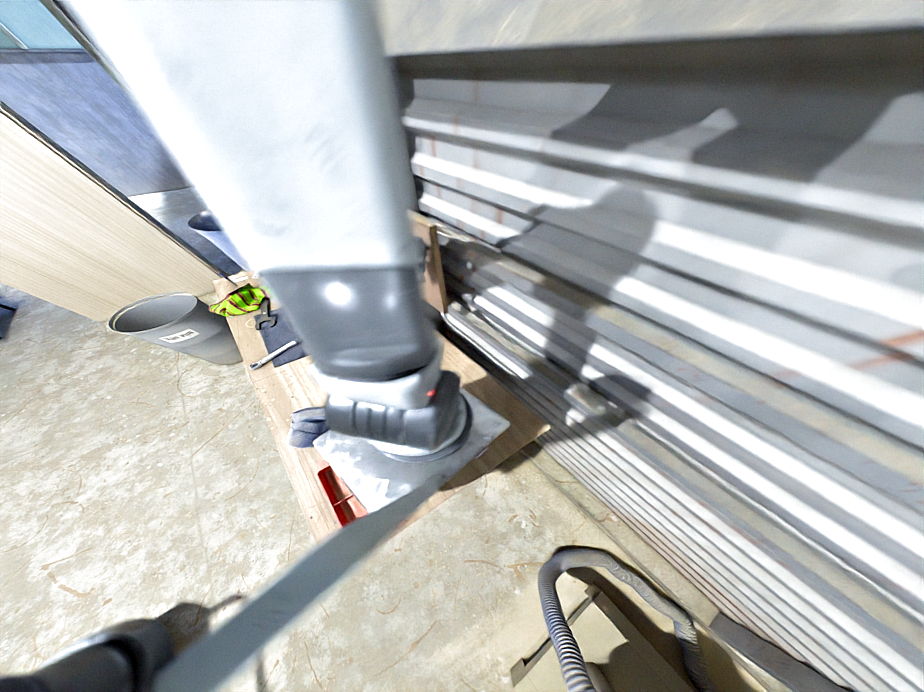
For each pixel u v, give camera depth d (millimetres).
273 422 619
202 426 1433
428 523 1114
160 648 59
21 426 1451
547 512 1134
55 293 1782
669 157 207
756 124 177
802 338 235
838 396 229
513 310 553
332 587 65
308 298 110
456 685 823
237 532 1104
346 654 870
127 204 1650
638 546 965
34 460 1323
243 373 1676
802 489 316
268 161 76
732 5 112
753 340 257
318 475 510
